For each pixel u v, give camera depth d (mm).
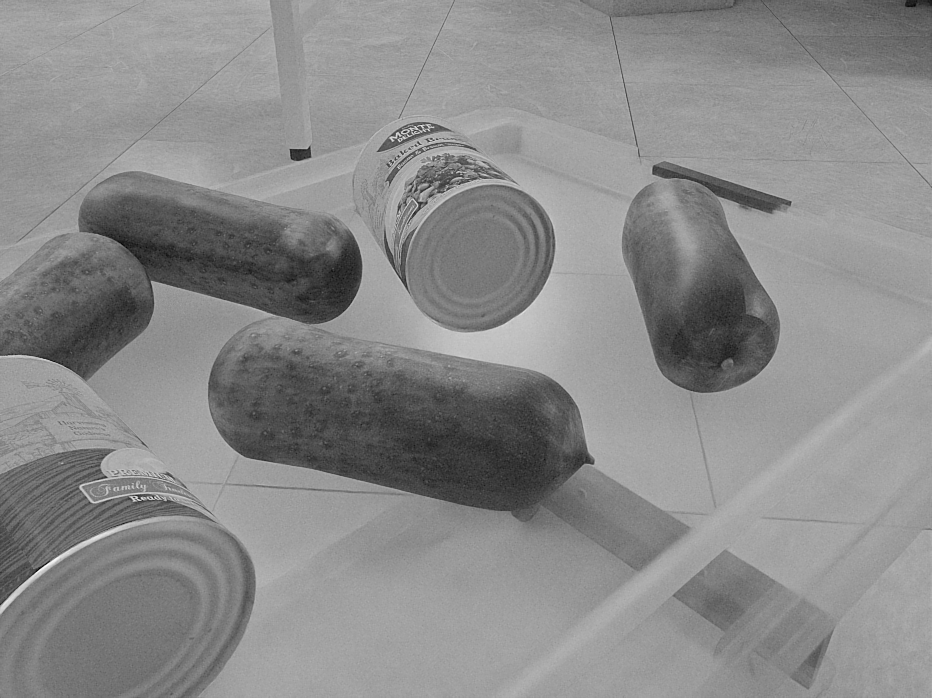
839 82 1783
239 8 2363
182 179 1355
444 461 297
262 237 395
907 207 1265
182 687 252
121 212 411
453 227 396
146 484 234
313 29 2170
